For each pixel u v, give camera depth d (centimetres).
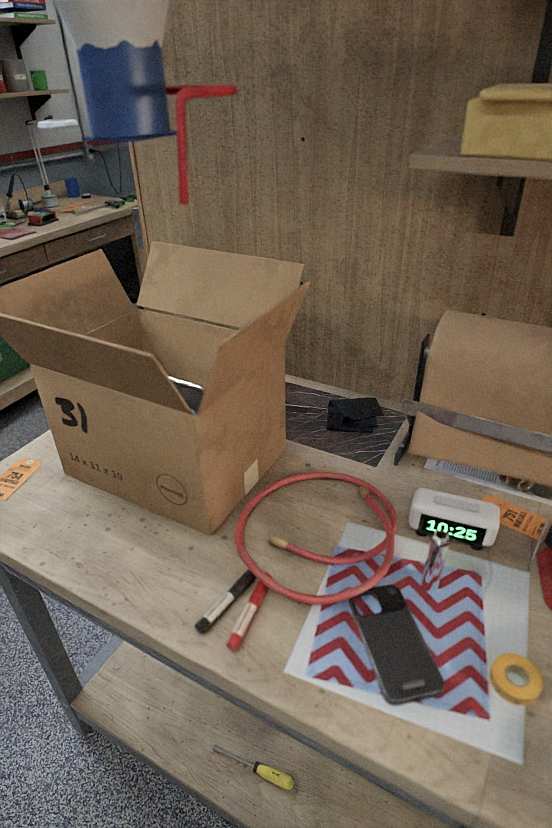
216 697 136.1
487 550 85.9
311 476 100.9
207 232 126.7
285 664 70.3
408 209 100.9
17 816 131.0
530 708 64.6
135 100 67.9
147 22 64.0
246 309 99.2
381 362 121.0
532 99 60.9
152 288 108.8
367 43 90.1
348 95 95.8
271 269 97.4
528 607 76.7
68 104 324.1
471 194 94.1
